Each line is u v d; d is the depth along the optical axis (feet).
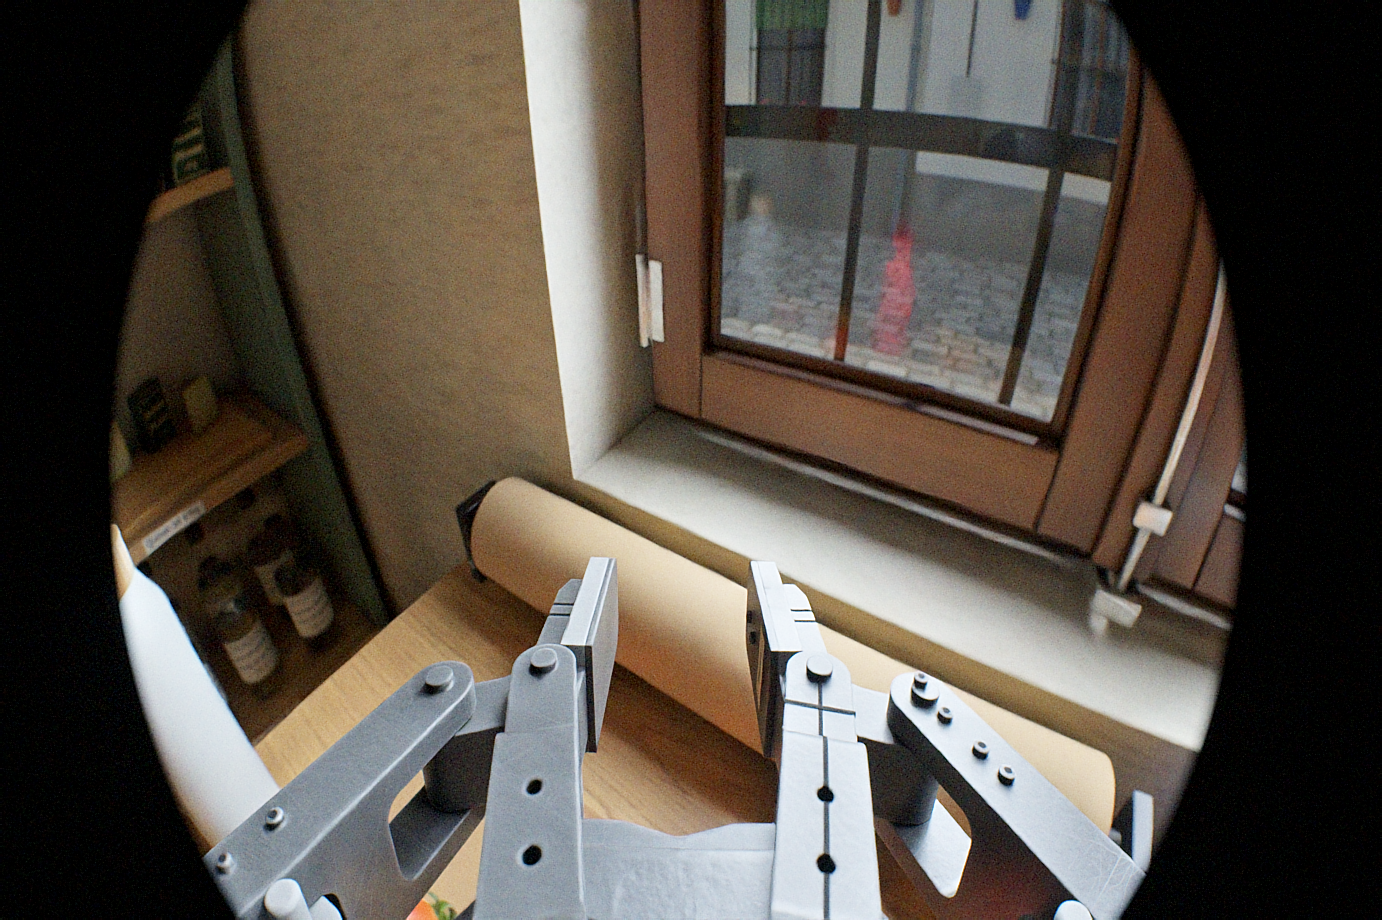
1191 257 0.767
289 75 1.682
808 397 1.380
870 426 1.313
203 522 2.865
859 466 1.374
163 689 0.765
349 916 0.207
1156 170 0.776
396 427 2.214
